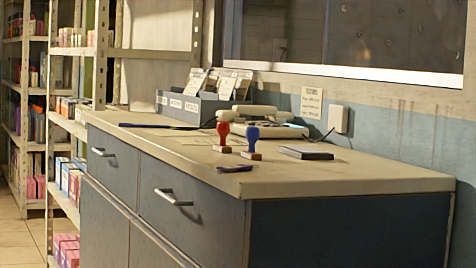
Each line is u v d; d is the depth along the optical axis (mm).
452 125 1198
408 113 1317
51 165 3293
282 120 1701
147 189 1540
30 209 4702
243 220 1060
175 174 1358
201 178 1169
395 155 1359
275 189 1045
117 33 3302
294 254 1076
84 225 2121
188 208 1290
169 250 1368
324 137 1539
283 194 1051
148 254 1474
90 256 2046
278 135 1589
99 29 2199
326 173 1137
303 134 1605
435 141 1243
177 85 2556
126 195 1712
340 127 1516
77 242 3141
